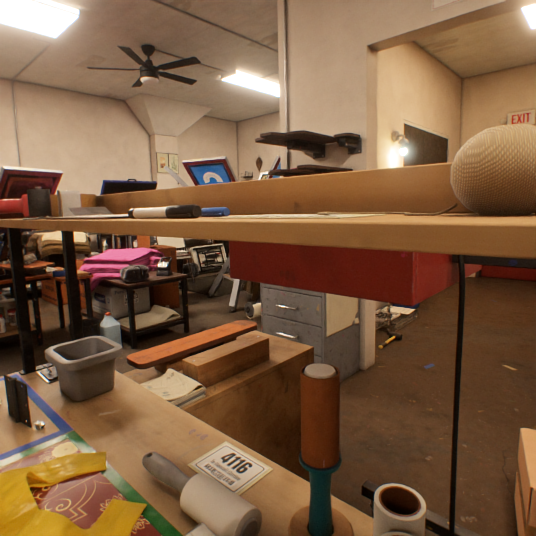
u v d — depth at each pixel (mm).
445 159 5309
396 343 3153
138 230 442
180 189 676
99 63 4657
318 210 482
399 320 3656
